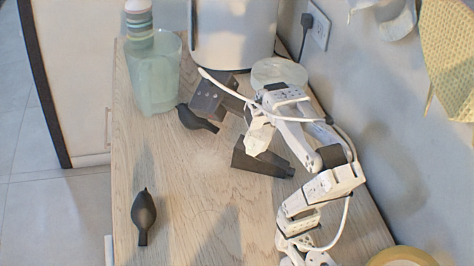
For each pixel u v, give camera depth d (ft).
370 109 2.343
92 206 5.593
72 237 5.176
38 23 4.348
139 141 2.611
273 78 2.597
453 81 1.293
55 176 5.949
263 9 2.841
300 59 3.361
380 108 2.227
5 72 8.043
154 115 2.806
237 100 1.888
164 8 4.684
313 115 1.612
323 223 2.209
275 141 2.672
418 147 1.900
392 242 2.119
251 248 2.076
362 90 2.408
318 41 2.884
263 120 1.847
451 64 1.284
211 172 2.449
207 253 2.041
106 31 4.702
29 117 6.937
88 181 5.927
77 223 5.354
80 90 5.197
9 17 10.233
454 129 1.600
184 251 2.041
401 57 1.939
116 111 2.821
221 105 1.867
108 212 5.539
